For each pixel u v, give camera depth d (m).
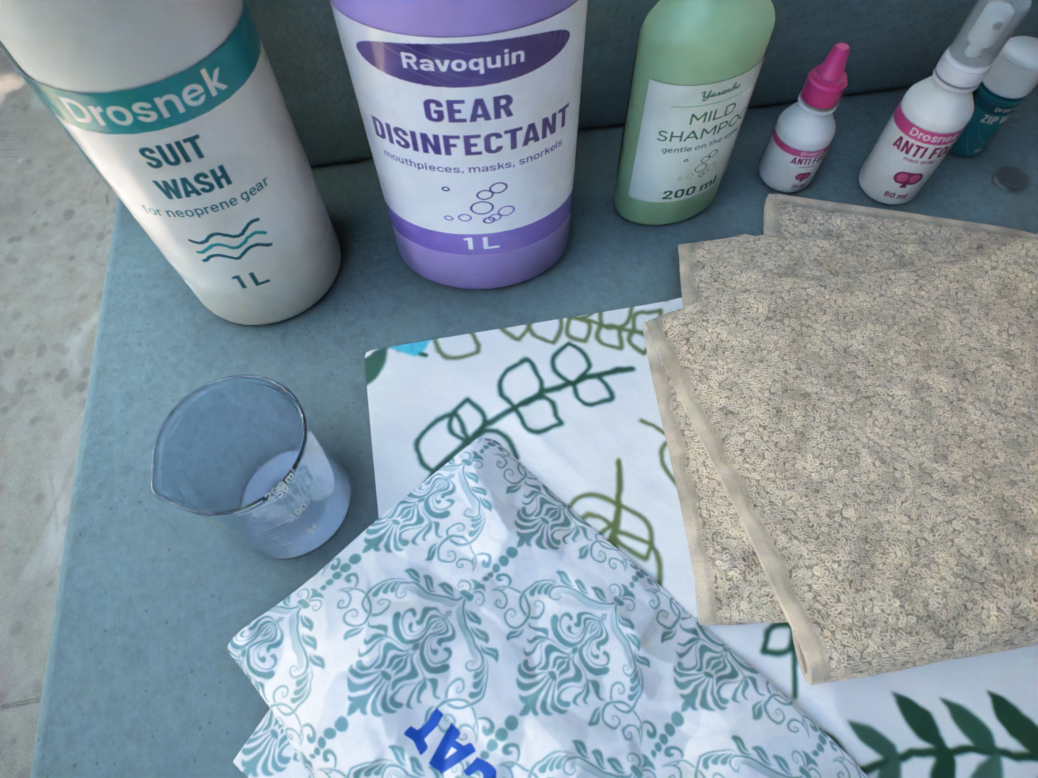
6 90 1.724
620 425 0.325
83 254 1.453
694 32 0.281
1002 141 0.421
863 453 0.282
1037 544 0.256
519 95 0.255
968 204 0.395
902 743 0.258
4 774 0.974
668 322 0.324
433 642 0.256
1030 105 0.437
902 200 0.388
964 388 0.298
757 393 0.299
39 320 1.369
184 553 0.297
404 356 0.345
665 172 0.346
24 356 1.327
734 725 0.250
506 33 0.230
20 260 1.447
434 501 0.293
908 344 0.309
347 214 0.394
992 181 0.404
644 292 0.365
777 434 0.287
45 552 1.135
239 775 0.255
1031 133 0.424
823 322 0.315
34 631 1.072
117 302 0.364
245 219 0.287
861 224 0.382
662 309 0.358
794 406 0.293
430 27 0.226
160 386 0.338
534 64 0.246
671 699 0.261
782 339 0.310
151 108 0.229
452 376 0.339
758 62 0.307
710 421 0.298
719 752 0.243
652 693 0.261
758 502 0.273
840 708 0.263
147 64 0.217
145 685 0.271
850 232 0.379
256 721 0.264
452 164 0.280
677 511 0.304
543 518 0.295
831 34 0.392
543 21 0.233
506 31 0.230
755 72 0.311
